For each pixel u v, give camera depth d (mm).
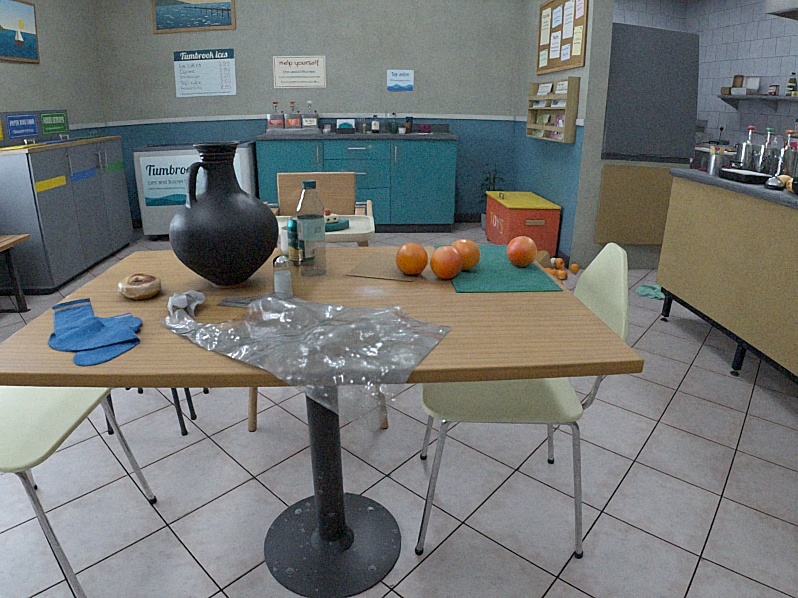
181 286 1048
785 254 1751
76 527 1274
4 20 2881
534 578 1177
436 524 1359
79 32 3901
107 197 3738
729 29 4921
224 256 938
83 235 3388
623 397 1984
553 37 3680
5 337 2424
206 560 1212
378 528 1331
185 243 929
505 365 733
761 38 4450
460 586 1161
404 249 1091
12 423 1009
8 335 2448
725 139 5228
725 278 2125
